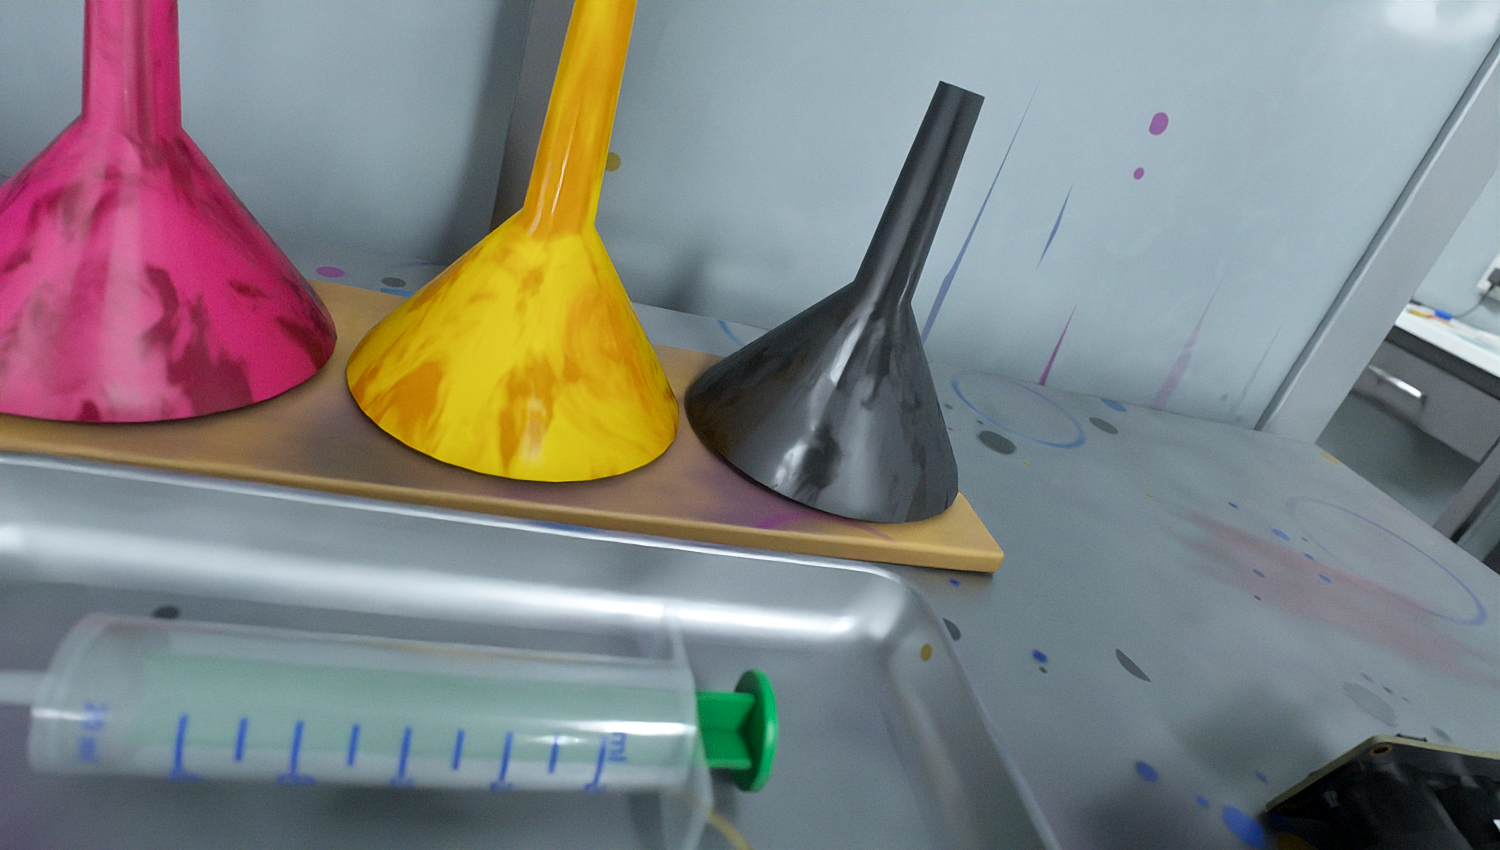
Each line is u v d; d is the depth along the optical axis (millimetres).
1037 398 383
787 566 177
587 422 195
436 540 154
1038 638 214
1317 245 428
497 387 186
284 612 142
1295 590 290
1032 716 187
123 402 159
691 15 299
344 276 267
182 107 272
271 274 190
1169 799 176
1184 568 277
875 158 344
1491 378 1591
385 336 198
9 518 132
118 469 136
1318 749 210
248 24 266
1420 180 418
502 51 289
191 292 169
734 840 132
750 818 137
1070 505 292
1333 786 168
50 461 132
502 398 186
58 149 161
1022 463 311
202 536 142
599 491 196
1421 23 377
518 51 291
